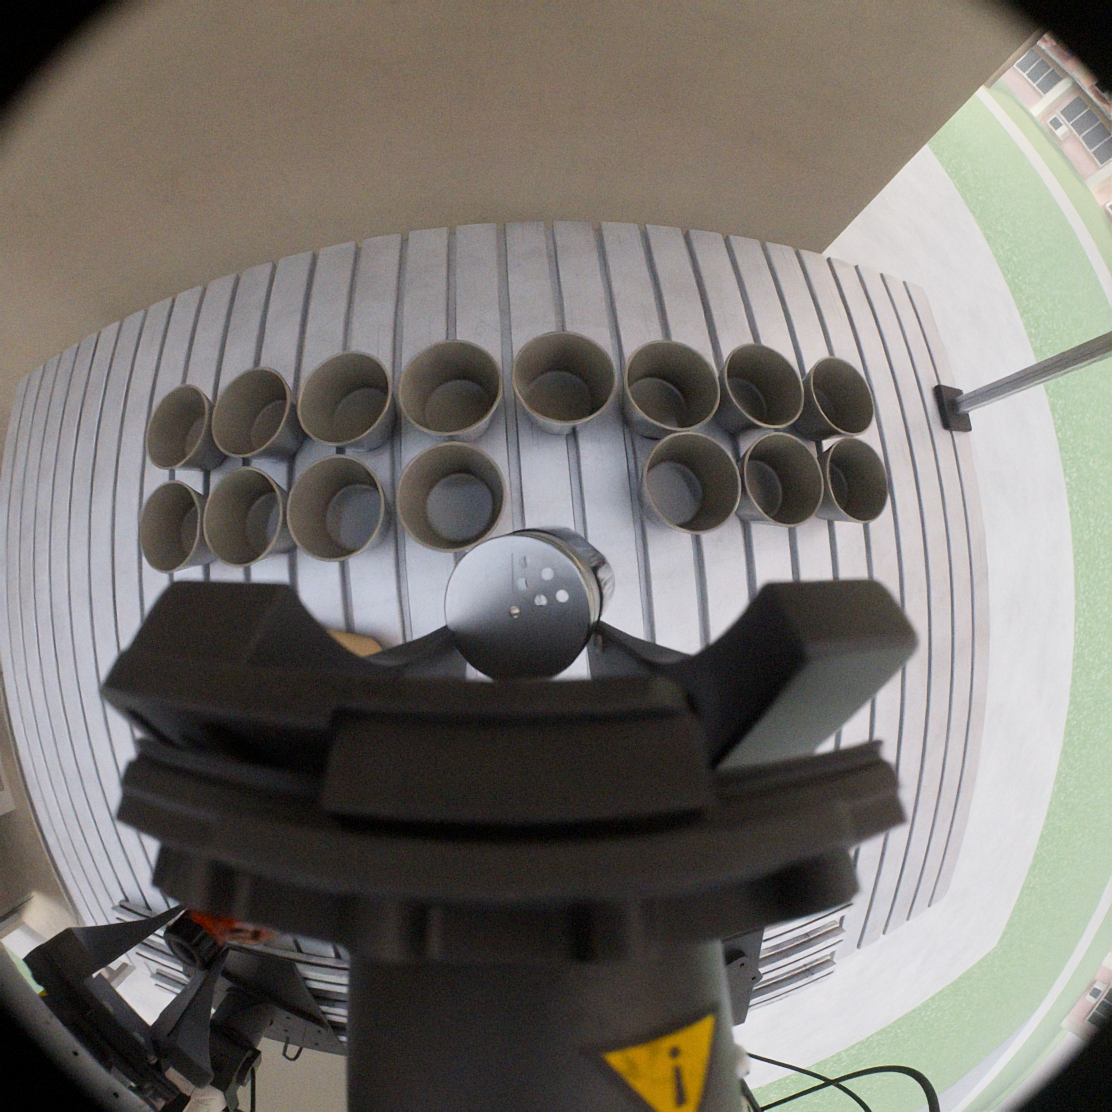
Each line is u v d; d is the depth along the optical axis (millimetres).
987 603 408
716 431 380
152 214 306
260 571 338
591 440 369
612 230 385
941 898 385
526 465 363
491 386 337
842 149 335
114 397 326
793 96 274
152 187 266
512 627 123
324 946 316
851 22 148
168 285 453
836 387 370
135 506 325
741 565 375
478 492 351
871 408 340
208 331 342
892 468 400
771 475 376
